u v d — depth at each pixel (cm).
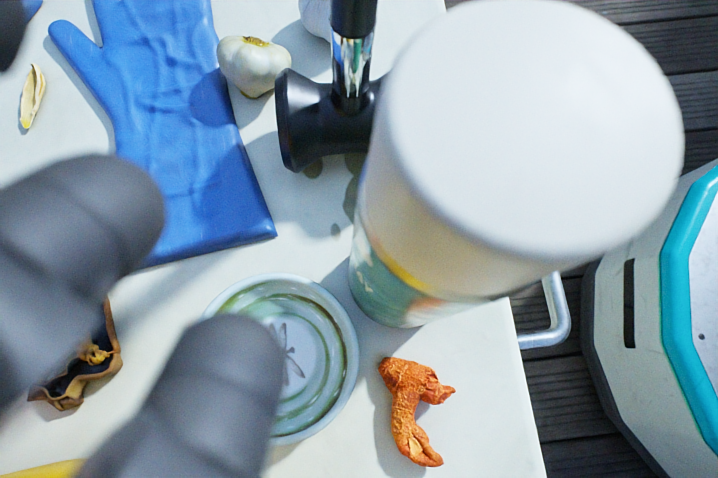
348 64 19.3
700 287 54.3
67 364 23.5
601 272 70.0
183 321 25.4
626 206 7.5
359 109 23.2
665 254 56.4
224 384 5.2
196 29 29.9
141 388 24.4
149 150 27.5
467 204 7.4
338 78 20.6
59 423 23.8
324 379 23.8
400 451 23.0
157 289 25.9
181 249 25.7
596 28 8.5
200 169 27.3
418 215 7.9
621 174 7.7
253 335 6.0
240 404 5.2
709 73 93.9
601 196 7.5
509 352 25.4
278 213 27.4
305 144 23.6
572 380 76.1
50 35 29.7
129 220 5.7
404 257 10.6
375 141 8.8
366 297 19.6
